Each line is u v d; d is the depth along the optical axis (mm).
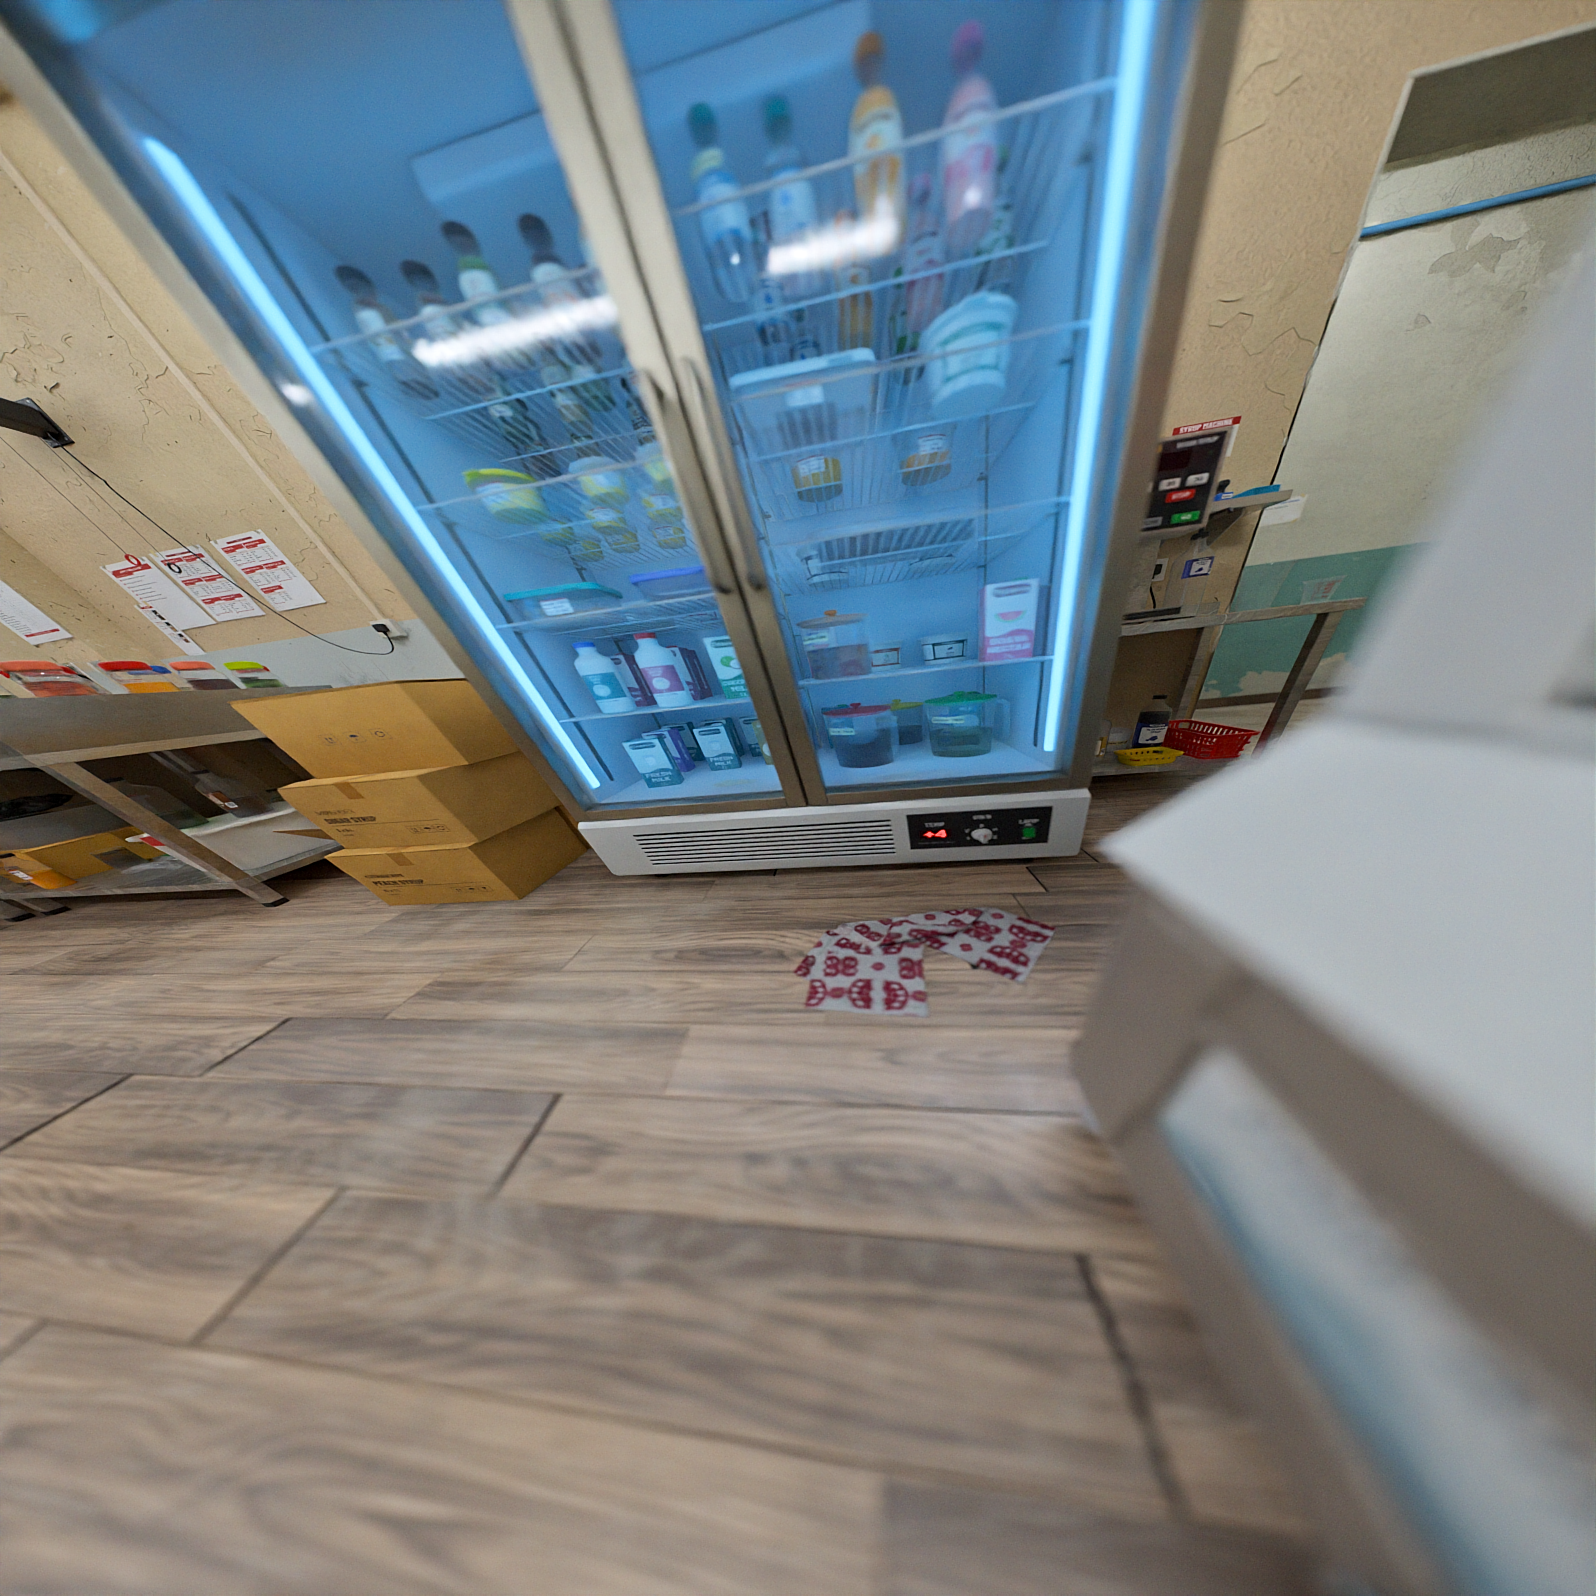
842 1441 297
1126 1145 325
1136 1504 264
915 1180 440
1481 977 122
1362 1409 161
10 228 991
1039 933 788
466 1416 326
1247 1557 246
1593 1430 101
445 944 990
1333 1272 163
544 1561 268
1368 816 168
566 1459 303
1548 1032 108
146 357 1117
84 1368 376
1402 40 728
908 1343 336
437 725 959
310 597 1488
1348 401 1765
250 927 1195
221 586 1487
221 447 1230
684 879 1175
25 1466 327
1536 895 123
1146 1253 370
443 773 999
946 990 682
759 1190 447
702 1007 707
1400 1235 136
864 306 677
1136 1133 305
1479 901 131
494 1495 292
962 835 923
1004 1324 340
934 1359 327
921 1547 259
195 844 1180
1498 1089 109
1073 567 654
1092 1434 289
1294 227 854
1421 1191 128
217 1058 721
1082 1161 440
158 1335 391
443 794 991
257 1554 281
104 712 1067
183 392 1159
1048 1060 549
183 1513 300
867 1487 280
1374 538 2043
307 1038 743
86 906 1511
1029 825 890
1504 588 149
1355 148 795
